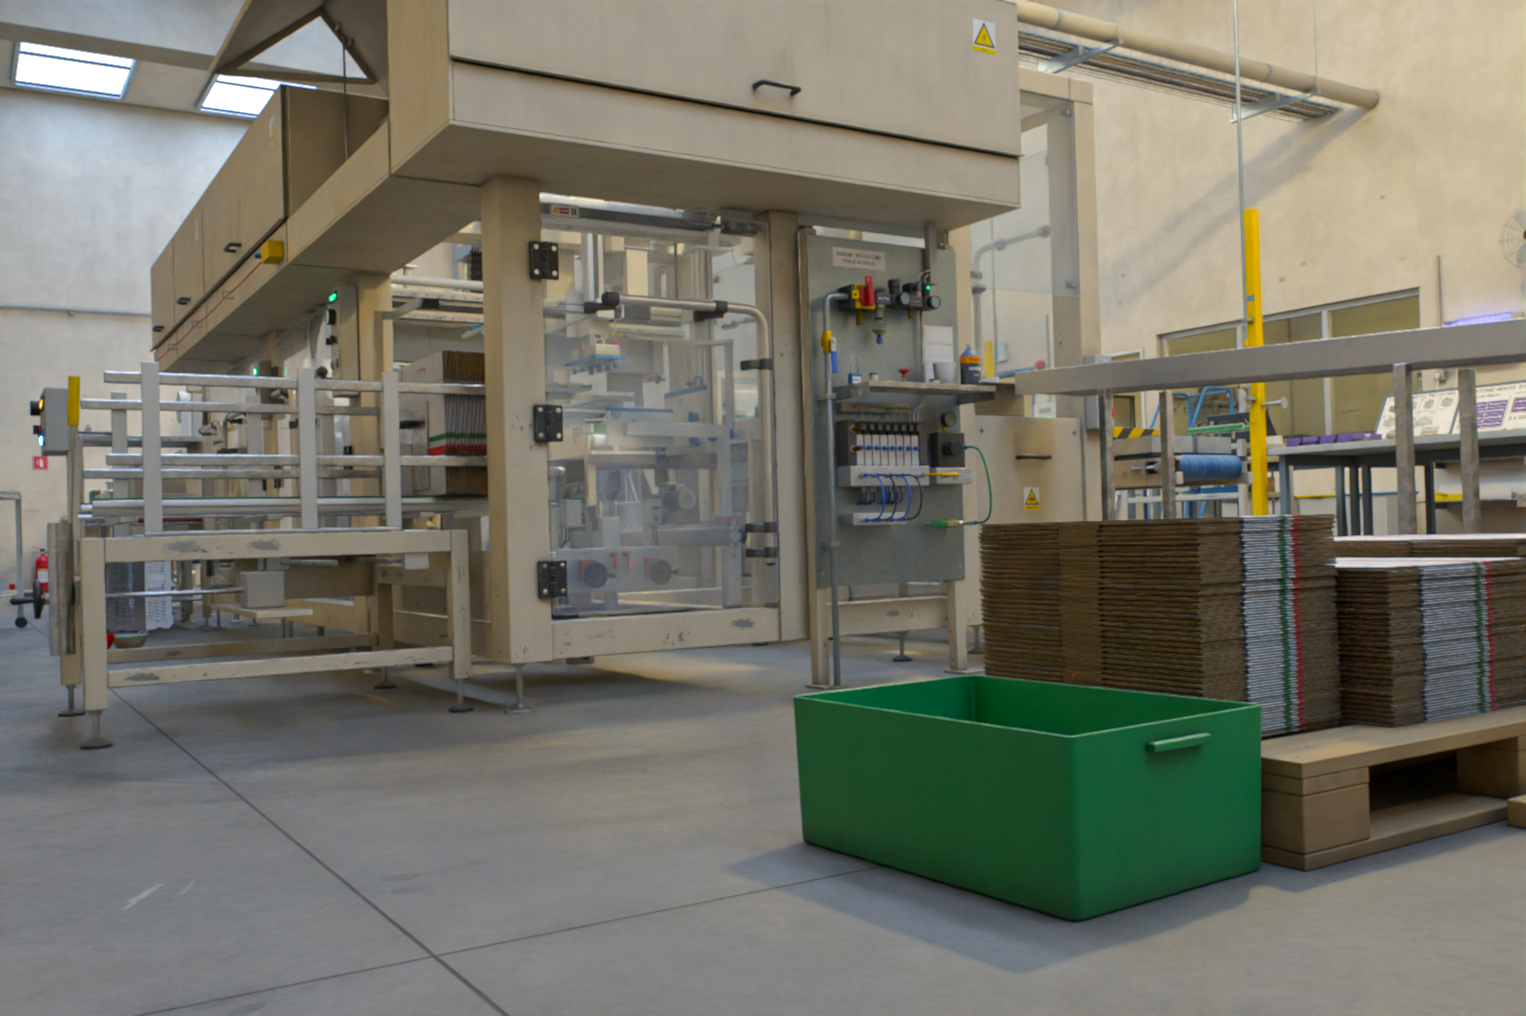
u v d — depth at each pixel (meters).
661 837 2.015
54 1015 1.315
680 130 3.357
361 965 1.443
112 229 15.969
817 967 1.393
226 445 6.642
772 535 3.814
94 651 3.093
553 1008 1.294
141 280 16.127
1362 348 3.163
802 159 3.558
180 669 3.197
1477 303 9.513
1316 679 2.002
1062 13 8.325
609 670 4.566
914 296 4.023
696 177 3.542
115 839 2.110
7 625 8.578
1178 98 11.775
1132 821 1.575
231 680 4.594
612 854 1.916
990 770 1.621
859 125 3.637
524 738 3.059
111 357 15.928
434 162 3.332
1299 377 3.597
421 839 2.048
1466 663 2.083
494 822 2.156
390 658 3.471
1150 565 1.938
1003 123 3.944
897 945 1.459
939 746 1.695
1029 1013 1.245
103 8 12.093
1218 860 1.672
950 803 1.683
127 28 12.196
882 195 3.789
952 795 1.679
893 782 1.774
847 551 3.947
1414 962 1.356
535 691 3.999
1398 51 9.993
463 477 3.638
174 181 16.357
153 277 7.278
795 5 3.549
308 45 13.072
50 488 15.544
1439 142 9.733
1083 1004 1.264
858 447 3.855
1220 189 11.407
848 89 3.637
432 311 6.044
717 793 2.344
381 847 2.002
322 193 4.049
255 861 1.935
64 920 1.653
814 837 1.928
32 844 2.091
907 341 4.090
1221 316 11.422
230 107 16.307
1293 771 1.725
